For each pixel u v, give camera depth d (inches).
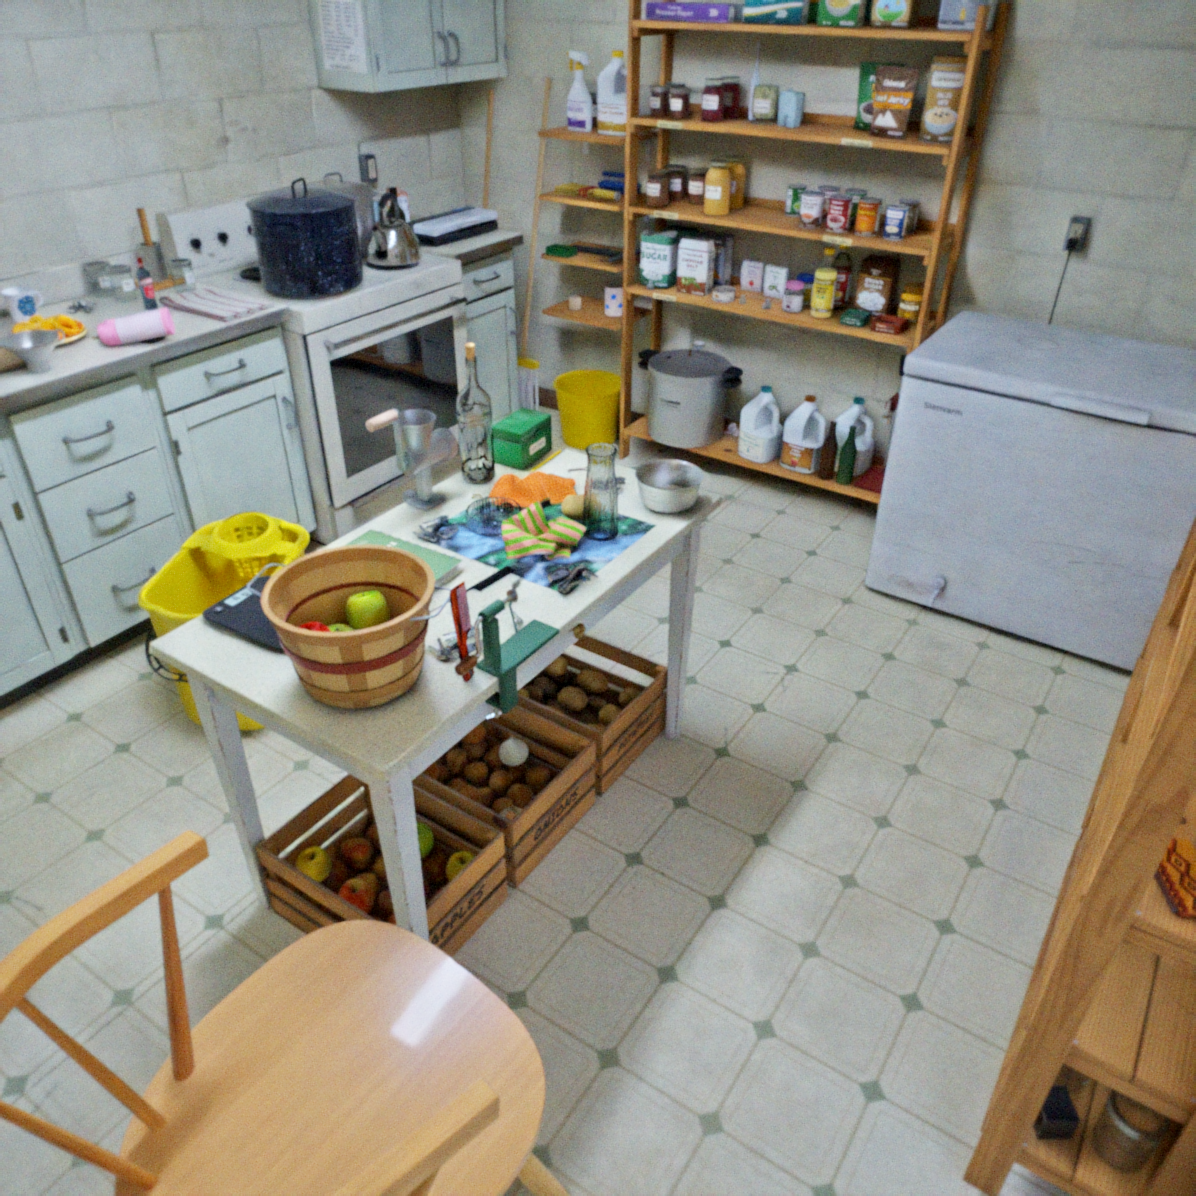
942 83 114.37
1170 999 59.60
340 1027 54.86
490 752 98.99
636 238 156.81
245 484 123.36
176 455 113.05
